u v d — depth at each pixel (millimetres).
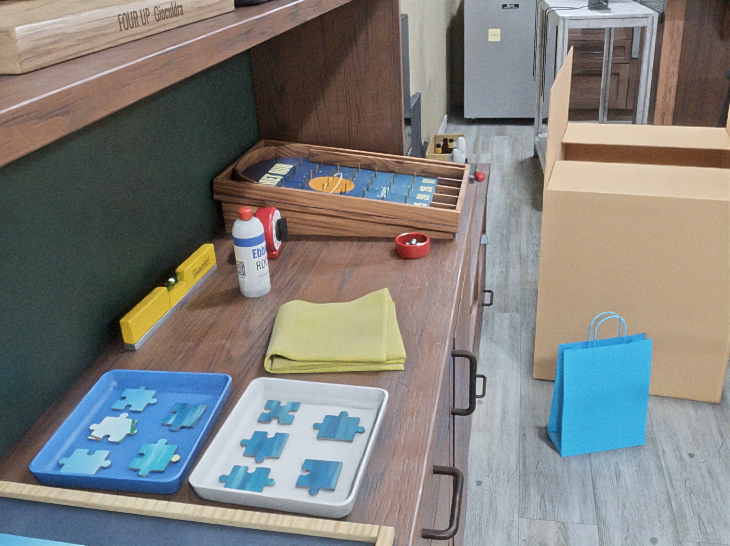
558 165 2140
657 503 1731
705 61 3054
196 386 761
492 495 1791
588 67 4764
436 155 3786
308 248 1096
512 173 4061
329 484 617
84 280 810
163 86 419
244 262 936
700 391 2065
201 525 579
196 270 985
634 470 1840
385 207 1091
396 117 1282
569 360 1816
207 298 963
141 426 711
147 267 952
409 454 656
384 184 1228
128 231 901
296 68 1279
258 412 722
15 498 618
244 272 943
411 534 569
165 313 914
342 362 784
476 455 1931
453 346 1025
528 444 1959
